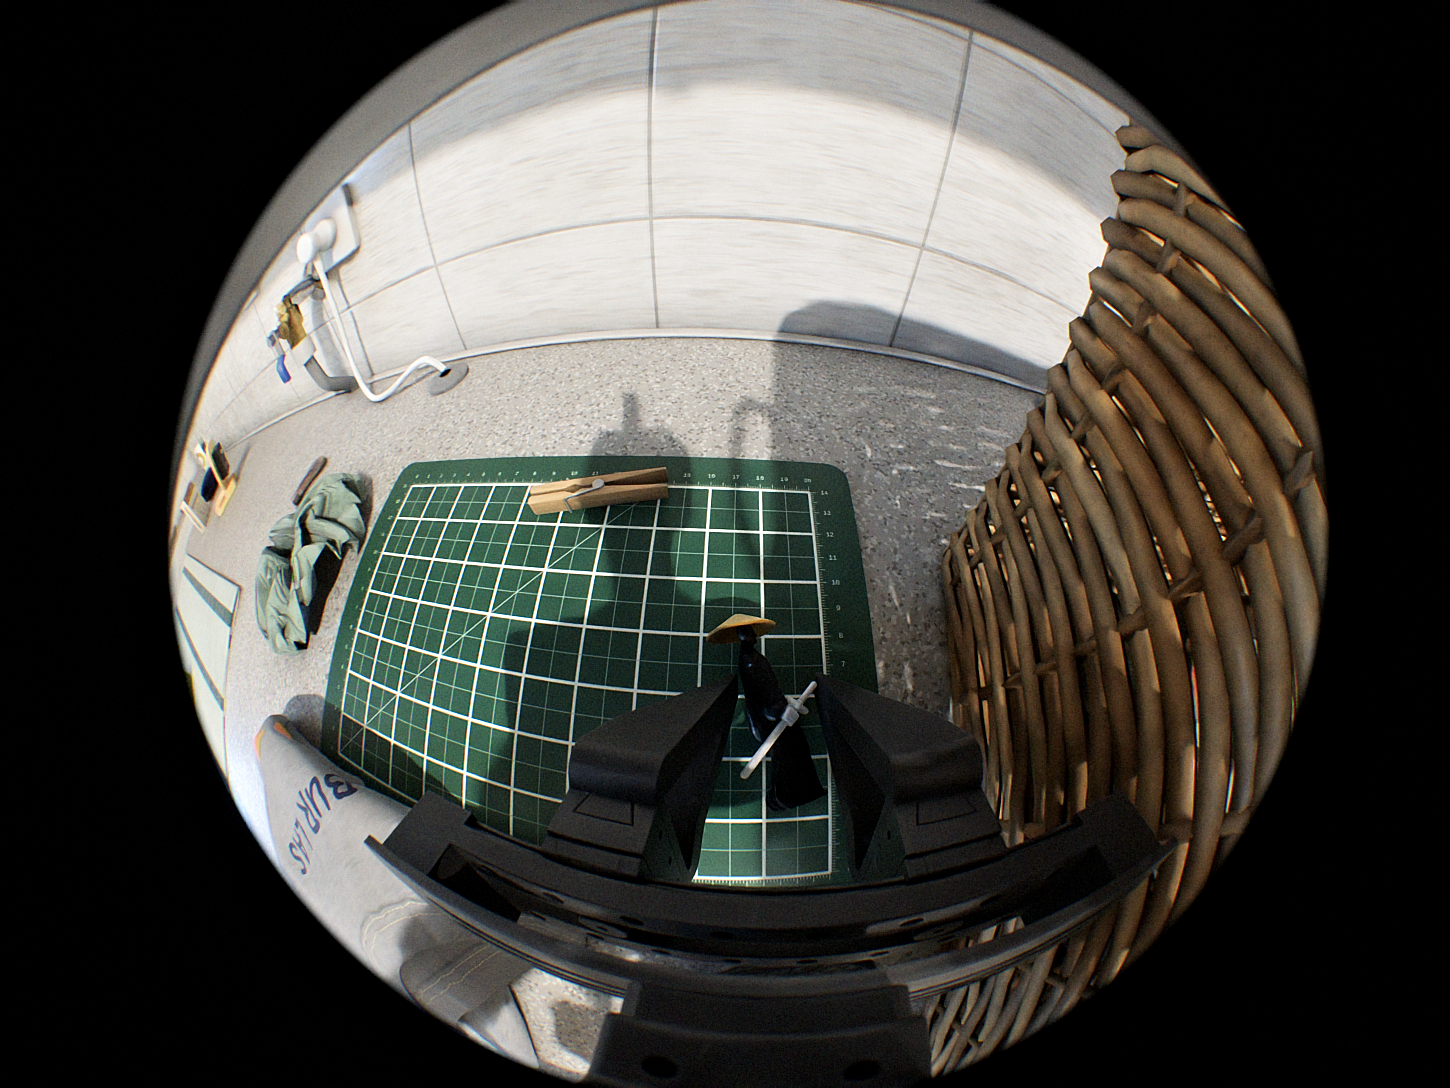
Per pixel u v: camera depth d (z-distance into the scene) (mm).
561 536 172
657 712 87
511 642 142
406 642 132
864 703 92
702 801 86
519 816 102
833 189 181
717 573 168
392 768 96
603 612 154
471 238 180
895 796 55
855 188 178
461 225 167
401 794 91
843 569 174
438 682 126
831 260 230
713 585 165
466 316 241
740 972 63
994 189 153
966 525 161
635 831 51
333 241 104
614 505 184
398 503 174
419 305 215
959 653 148
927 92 99
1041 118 80
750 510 188
